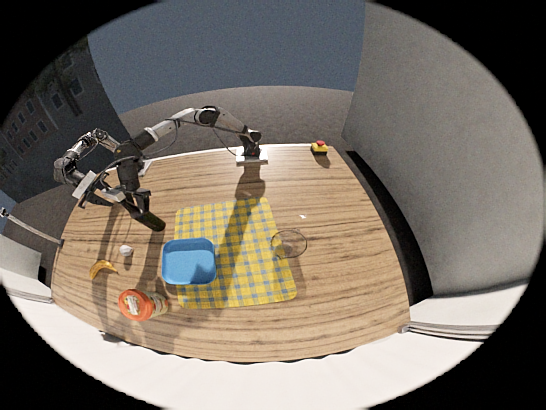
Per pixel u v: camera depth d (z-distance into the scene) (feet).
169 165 2.525
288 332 1.004
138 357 0.507
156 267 1.417
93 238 1.597
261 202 1.938
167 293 1.238
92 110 3.706
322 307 1.153
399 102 3.121
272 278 1.368
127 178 1.100
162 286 1.283
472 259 1.655
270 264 1.460
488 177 1.338
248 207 1.896
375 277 1.290
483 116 0.883
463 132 1.625
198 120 1.279
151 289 1.247
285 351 0.858
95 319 0.820
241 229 1.714
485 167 1.362
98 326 0.760
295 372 0.569
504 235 0.923
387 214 5.006
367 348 0.710
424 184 3.346
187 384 0.298
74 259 1.331
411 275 3.478
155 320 1.014
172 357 0.690
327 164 2.392
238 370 0.631
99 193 2.195
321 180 2.163
